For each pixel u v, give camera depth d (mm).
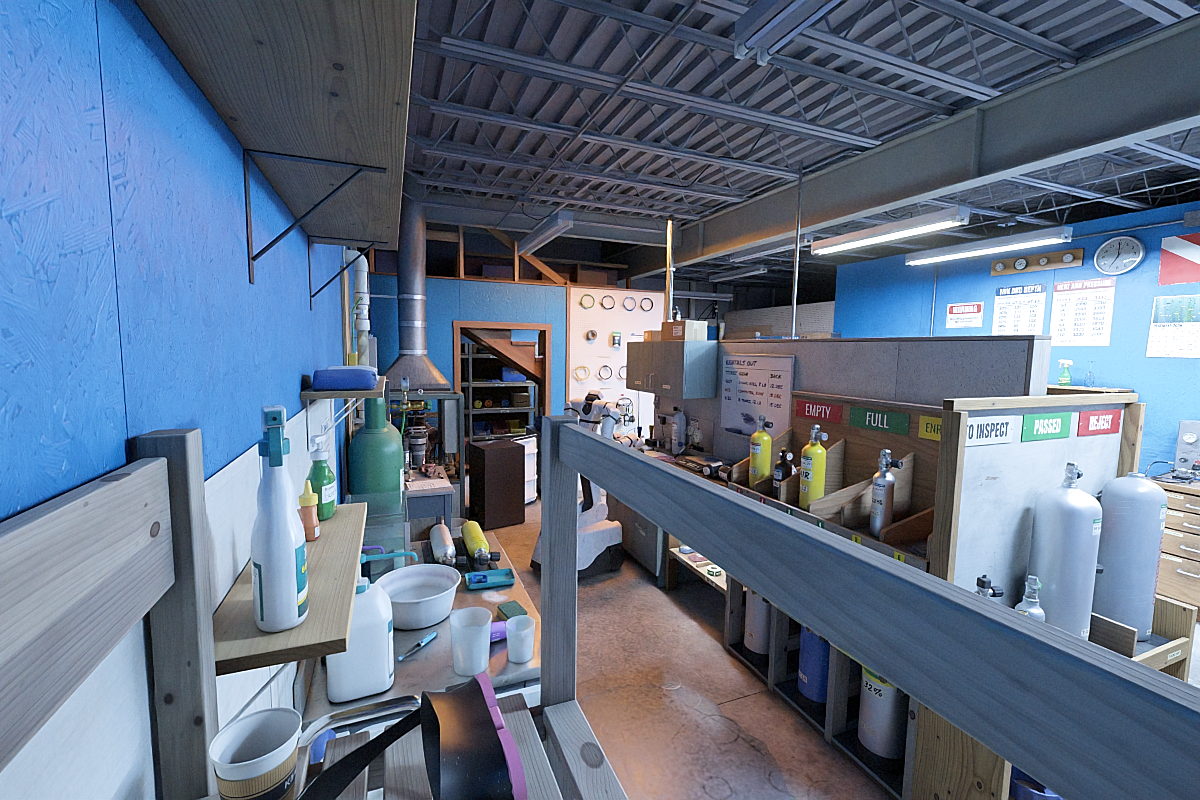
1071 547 1804
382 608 1241
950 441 1719
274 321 1058
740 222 4984
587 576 3941
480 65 2698
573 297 5771
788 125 2672
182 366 584
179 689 487
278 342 1091
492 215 5126
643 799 1990
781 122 2648
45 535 300
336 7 493
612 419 3837
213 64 597
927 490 2273
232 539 739
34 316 342
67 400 375
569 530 627
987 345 2083
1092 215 5358
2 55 319
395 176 981
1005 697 167
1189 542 3395
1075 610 1815
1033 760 160
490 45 2052
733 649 2934
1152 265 3964
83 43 406
